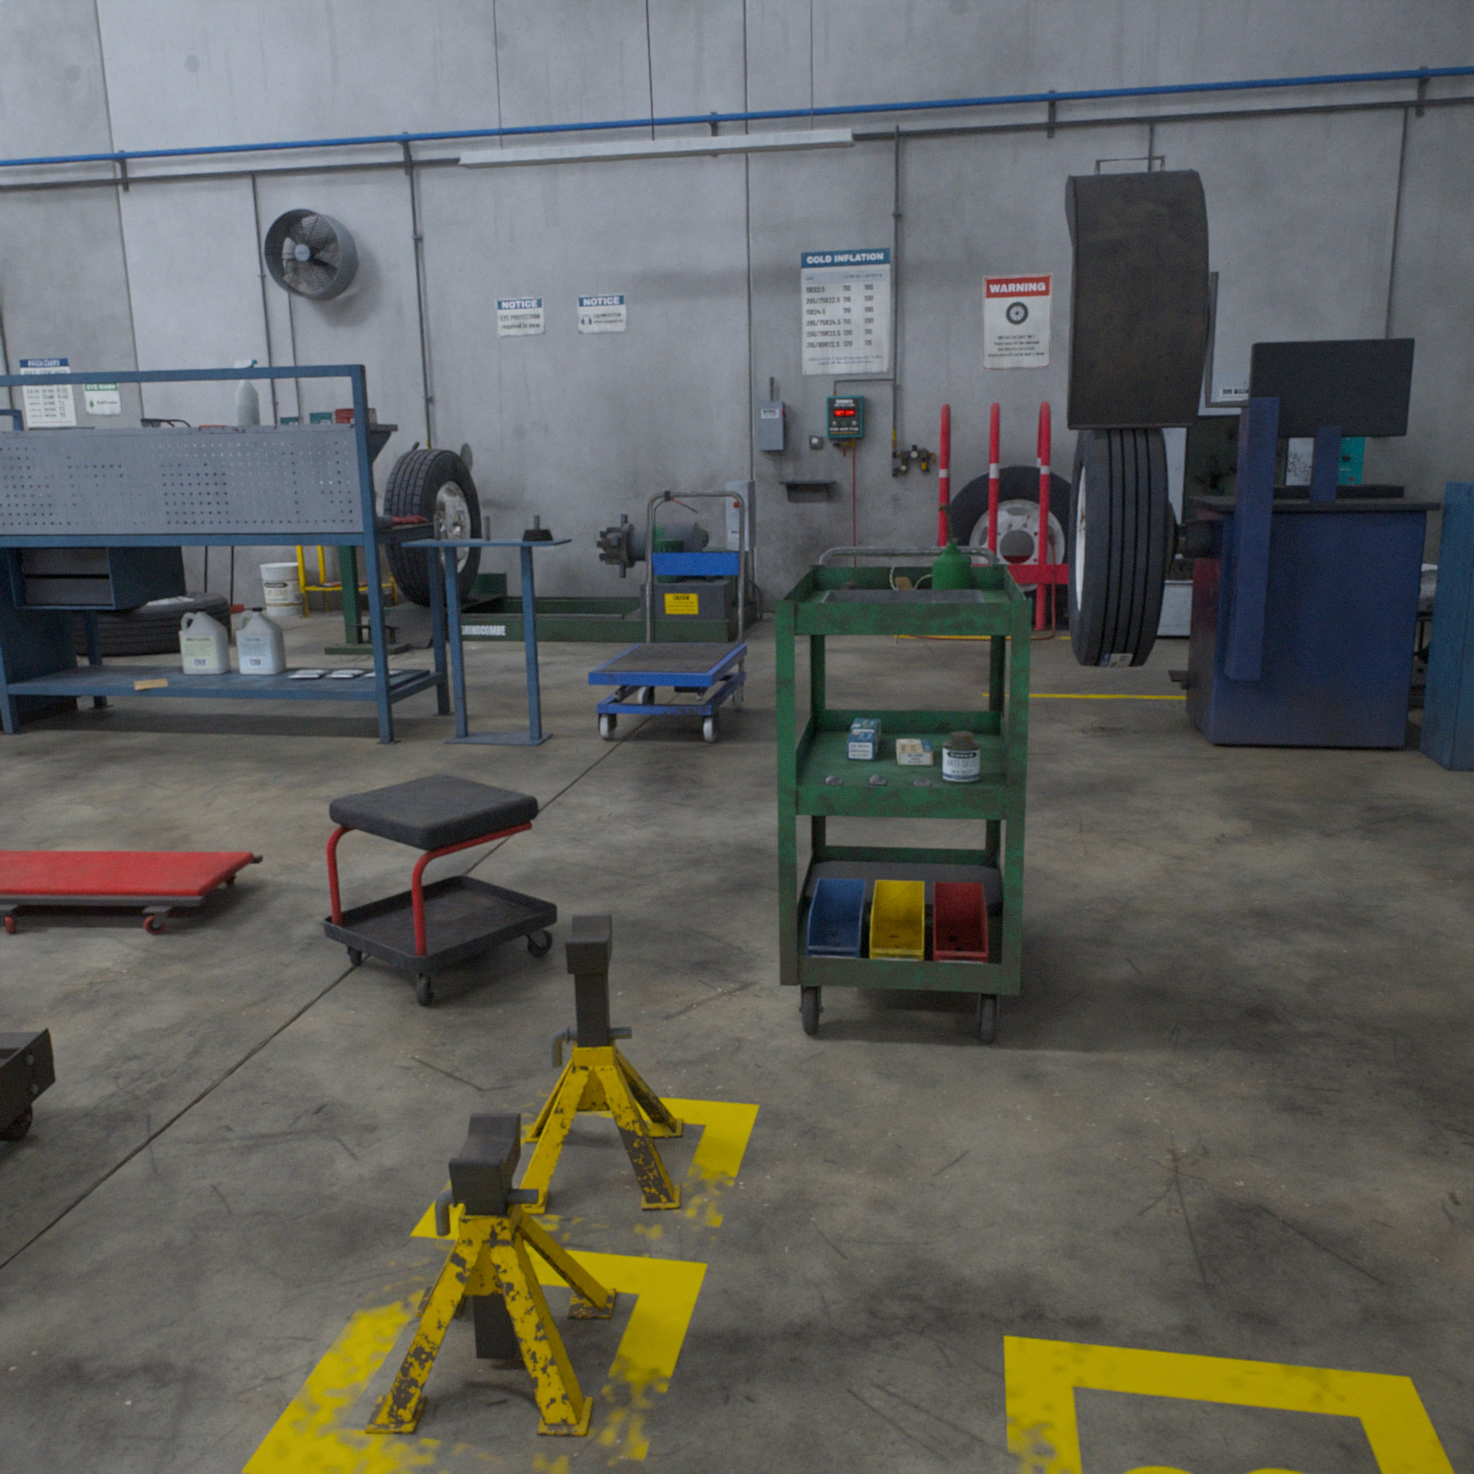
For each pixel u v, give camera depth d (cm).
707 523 906.5
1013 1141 215.0
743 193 854.8
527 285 893.0
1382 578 462.6
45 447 517.3
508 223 886.1
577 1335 169.6
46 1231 195.1
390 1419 154.0
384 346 920.1
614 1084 202.1
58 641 589.4
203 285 934.1
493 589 894.4
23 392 977.3
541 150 766.9
